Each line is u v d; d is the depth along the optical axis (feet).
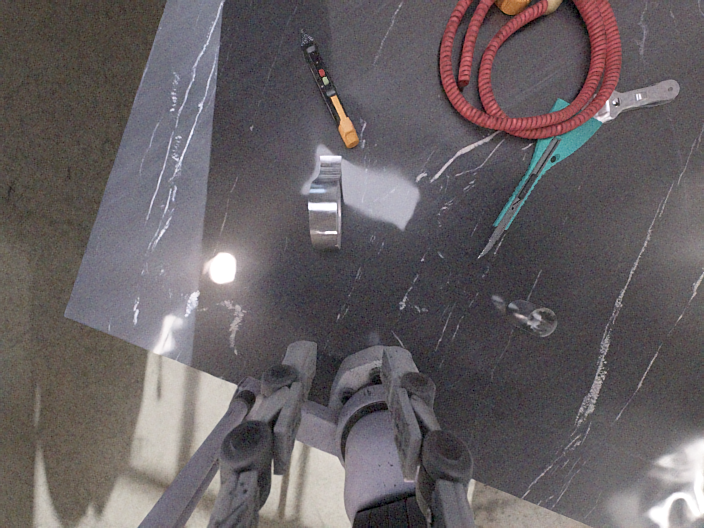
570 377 1.197
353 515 0.629
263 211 1.123
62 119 3.502
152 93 1.076
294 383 0.272
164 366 3.838
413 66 1.067
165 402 3.892
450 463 0.191
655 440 1.228
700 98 1.080
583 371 1.194
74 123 3.507
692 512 1.264
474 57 1.064
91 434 3.940
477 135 1.094
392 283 1.154
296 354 0.324
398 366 0.315
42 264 3.691
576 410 1.213
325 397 1.205
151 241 1.135
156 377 3.854
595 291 1.158
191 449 3.966
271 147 1.097
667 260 1.145
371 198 1.118
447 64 1.019
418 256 1.142
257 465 0.186
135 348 3.811
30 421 3.919
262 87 1.074
